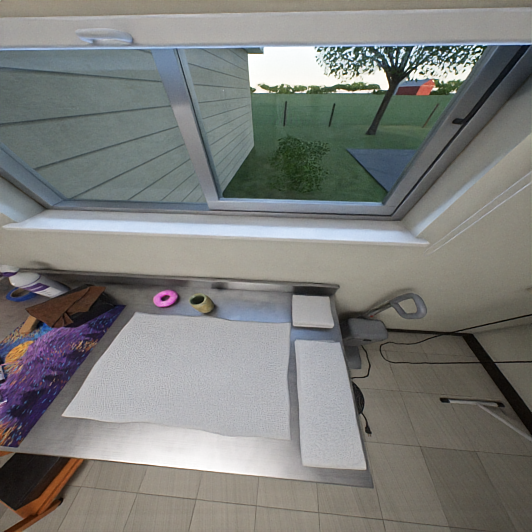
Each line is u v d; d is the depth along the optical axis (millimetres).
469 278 685
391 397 1203
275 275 766
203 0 189
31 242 660
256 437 504
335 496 908
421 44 202
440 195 435
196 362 641
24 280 721
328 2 186
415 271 665
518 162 320
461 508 882
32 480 806
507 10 179
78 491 919
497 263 589
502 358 1237
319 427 469
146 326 739
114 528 841
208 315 779
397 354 1400
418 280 724
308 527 843
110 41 213
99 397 567
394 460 997
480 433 1076
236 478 950
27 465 839
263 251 615
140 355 657
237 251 625
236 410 543
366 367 1334
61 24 205
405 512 874
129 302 827
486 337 1338
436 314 1079
